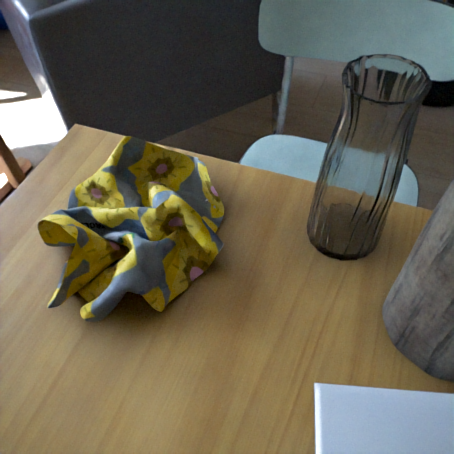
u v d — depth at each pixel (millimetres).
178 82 1183
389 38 796
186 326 442
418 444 368
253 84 1333
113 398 402
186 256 474
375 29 796
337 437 374
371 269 474
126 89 1115
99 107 1111
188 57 1146
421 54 784
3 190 1571
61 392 407
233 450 371
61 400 402
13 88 2005
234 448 372
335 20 808
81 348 433
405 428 376
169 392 403
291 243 499
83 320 451
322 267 478
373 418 382
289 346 425
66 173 584
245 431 380
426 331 369
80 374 417
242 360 418
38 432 386
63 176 580
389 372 406
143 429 384
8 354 432
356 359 414
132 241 430
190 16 1075
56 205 550
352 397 393
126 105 1148
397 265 475
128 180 529
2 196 1574
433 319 353
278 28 834
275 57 1305
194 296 463
